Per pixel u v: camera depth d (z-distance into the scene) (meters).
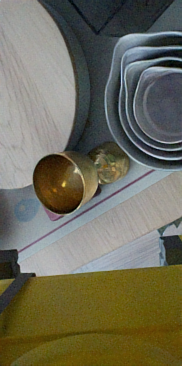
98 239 0.441
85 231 0.448
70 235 0.460
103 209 0.429
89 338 0.101
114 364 0.098
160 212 0.396
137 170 0.398
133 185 0.404
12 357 0.121
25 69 0.381
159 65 0.311
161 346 0.120
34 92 0.382
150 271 0.156
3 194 0.497
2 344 0.127
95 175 0.338
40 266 0.495
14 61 0.385
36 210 0.476
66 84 0.362
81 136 0.421
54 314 0.135
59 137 0.380
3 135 0.414
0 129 0.414
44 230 0.477
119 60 0.316
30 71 0.379
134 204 0.409
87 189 0.325
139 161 0.324
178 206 0.385
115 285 0.149
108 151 0.383
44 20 0.358
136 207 0.408
